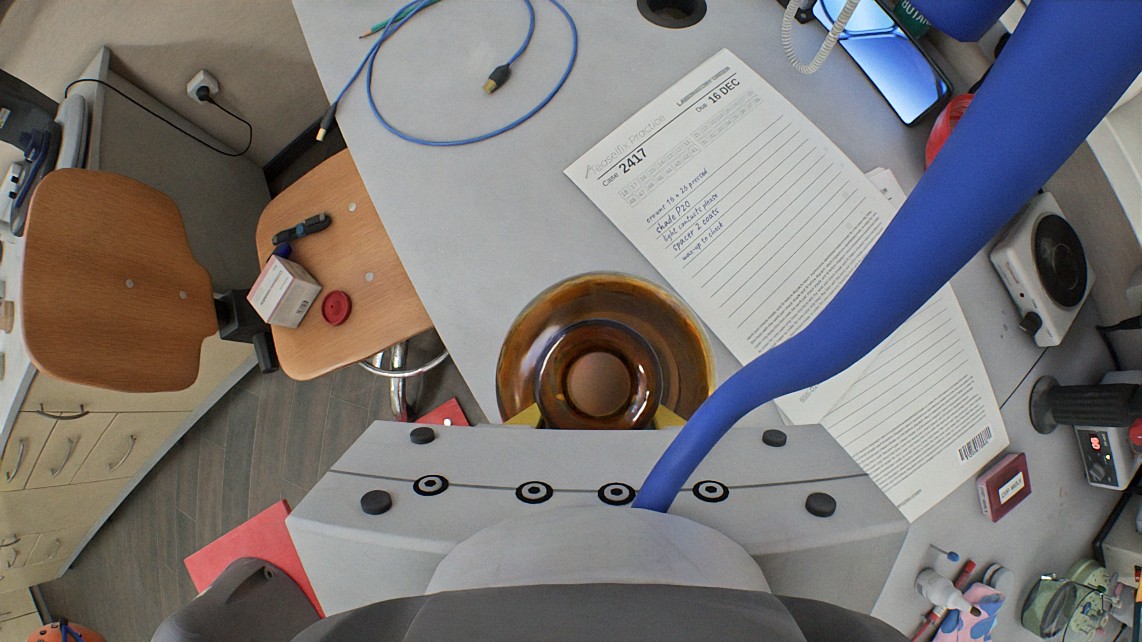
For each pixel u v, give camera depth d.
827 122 0.373
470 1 0.415
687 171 0.369
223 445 1.199
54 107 0.414
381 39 0.408
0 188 0.455
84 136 0.440
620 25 0.398
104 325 0.390
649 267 0.363
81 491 0.824
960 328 0.337
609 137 0.377
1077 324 0.329
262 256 0.749
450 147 0.388
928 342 0.338
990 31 0.279
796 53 0.385
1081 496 0.301
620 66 0.391
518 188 0.378
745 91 0.378
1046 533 0.301
